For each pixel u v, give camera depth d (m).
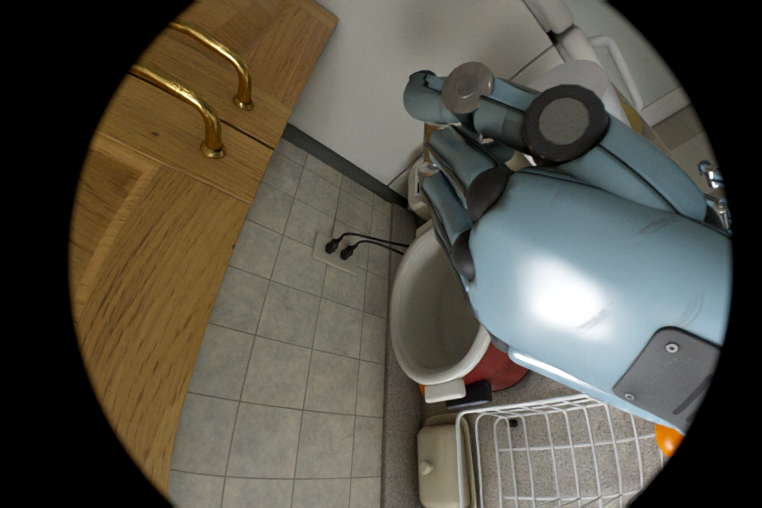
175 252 0.174
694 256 0.052
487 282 0.092
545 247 0.071
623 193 0.064
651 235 0.058
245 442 0.401
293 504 0.404
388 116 0.670
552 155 0.077
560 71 0.307
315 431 0.478
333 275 0.641
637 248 0.059
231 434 0.394
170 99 0.208
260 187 0.604
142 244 0.162
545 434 0.428
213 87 0.242
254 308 0.497
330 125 0.690
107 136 0.163
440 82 0.101
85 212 0.145
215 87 0.244
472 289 0.102
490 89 0.088
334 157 0.820
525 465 0.430
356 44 0.536
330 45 0.536
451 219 0.112
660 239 0.056
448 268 0.621
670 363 0.059
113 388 0.124
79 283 0.133
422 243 0.566
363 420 0.547
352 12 0.486
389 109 0.656
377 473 0.517
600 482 0.341
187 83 0.224
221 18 0.284
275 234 0.584
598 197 0.065
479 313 0.105
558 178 0.073
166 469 0.125
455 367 0.389
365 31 0.515
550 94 0.076
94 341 0.125
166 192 0.183
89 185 0.149
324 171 0.757
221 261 0.193
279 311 0.526
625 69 0.562
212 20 0.274
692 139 1.091
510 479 0.437
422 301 0.591
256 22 0.332
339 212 0.733
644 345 0.063
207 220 0.197
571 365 0.084
